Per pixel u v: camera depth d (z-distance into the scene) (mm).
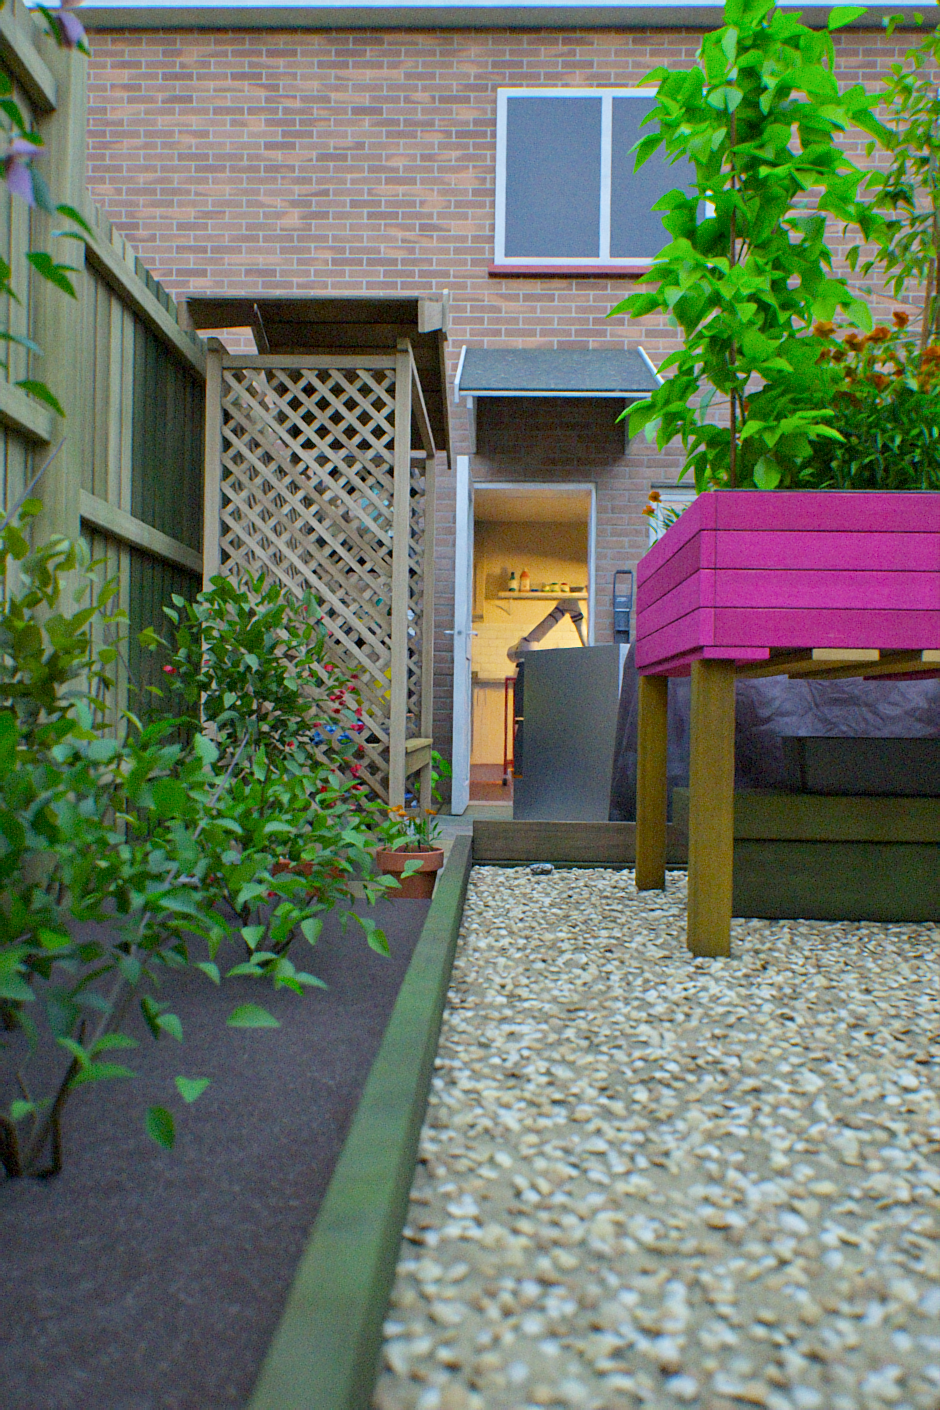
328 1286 646
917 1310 779
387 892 3006
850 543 1894
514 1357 721
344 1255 683
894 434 1962
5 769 1255
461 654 5822
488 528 9683
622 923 2240
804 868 2311
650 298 2007
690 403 6601
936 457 2090
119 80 6703
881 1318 773
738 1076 1294
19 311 2391
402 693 3218
